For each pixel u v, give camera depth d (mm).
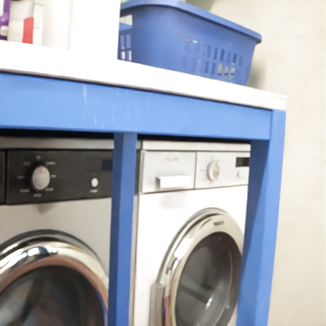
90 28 415
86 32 413
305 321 1351
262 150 458
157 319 1103
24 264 787
